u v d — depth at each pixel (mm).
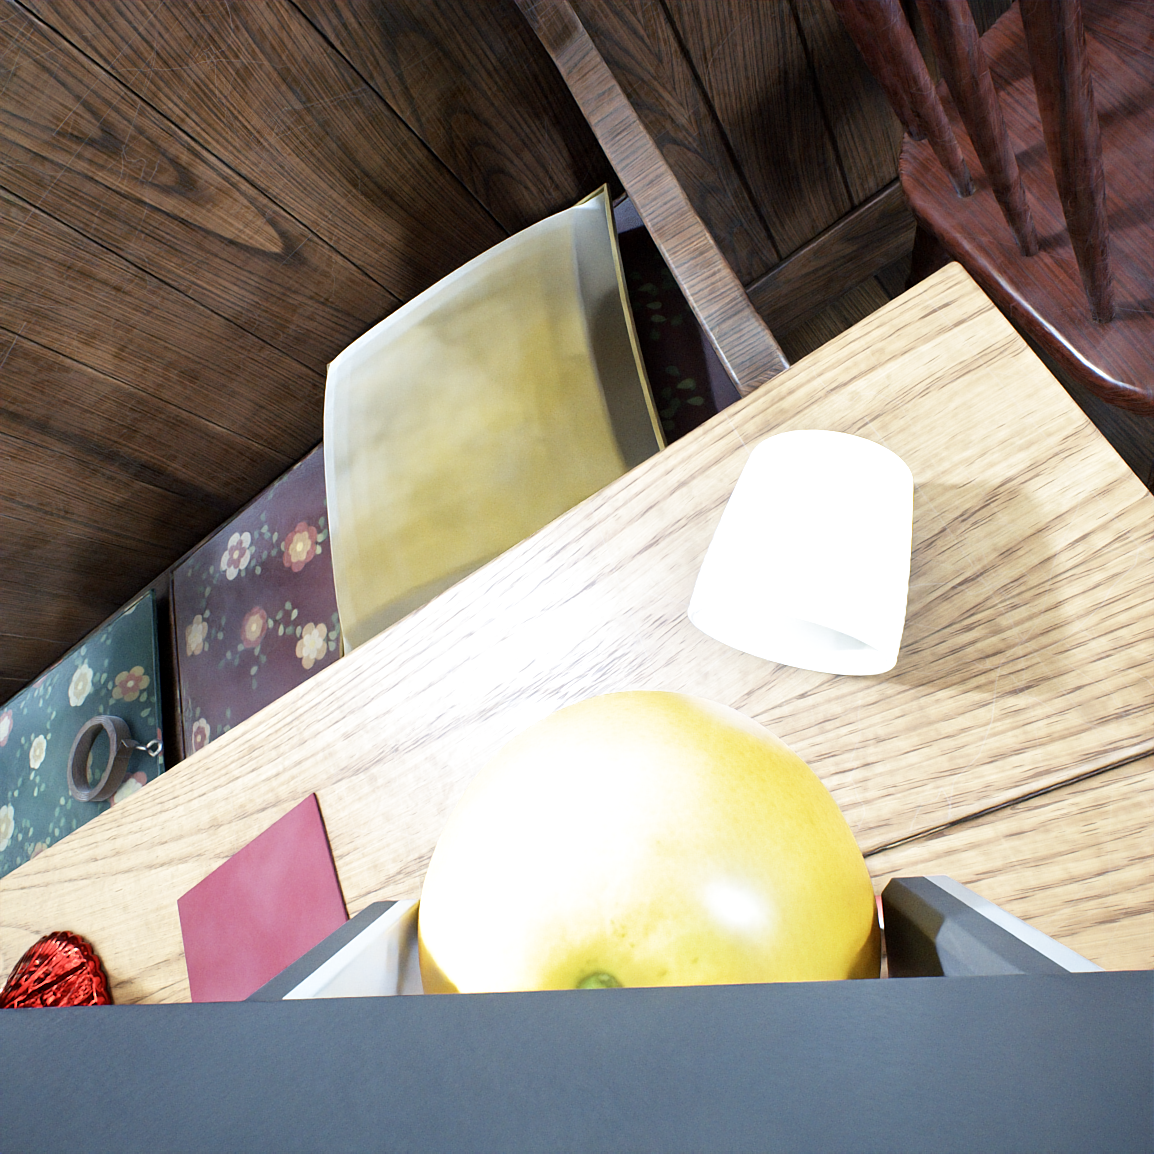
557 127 692
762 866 79
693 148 806
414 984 99
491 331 591
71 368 750
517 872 81
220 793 408
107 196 622
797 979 75
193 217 659
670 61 717
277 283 740
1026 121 545
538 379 560
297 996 71
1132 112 507
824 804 94
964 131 568
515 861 82
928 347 259
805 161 867
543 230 624
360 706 366
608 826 80
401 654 359
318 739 376
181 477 930
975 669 227
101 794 905
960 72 367
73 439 827
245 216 672
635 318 657
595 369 554
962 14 340
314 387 872
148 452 878
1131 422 852
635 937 75
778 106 795
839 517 204
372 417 647
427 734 338
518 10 598
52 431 809
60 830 958
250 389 844
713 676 272
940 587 238
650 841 78
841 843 90
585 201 657
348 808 353
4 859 1019
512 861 82
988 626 228
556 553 324
